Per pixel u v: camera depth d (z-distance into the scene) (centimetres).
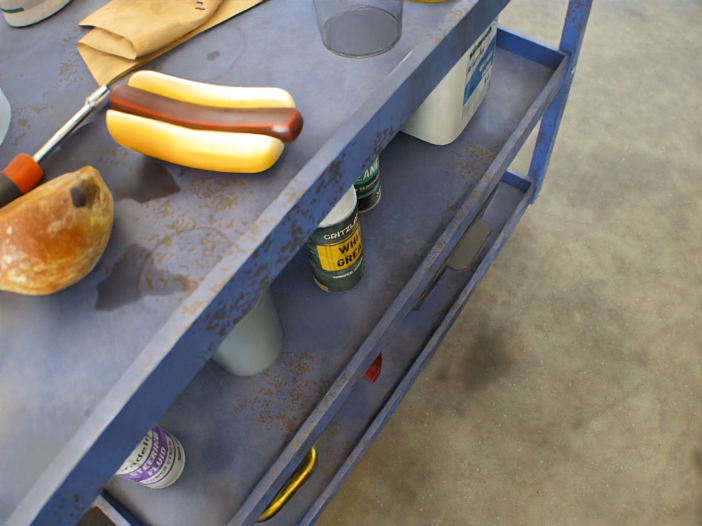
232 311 33.7
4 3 50.7
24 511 25.4
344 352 69.1
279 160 40.7
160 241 38.0
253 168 37.1
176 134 37.4
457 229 72.6
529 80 89.8
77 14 53.4
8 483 30.0
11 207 31.4
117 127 38.0
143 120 37.9
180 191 40.0
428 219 77.7
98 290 36.4
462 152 83.1
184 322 30.5
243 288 33.6
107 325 35.1
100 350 34.2
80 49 49.5
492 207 118.6
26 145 44.1
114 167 41.8
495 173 76.3
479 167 81.5
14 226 29.0
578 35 80.6
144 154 42.2
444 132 80.8
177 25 47.2
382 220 78.2
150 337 34.4
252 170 37.4
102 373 33.4
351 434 97.3
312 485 93.3
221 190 39.7
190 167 41.1
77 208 31.6
